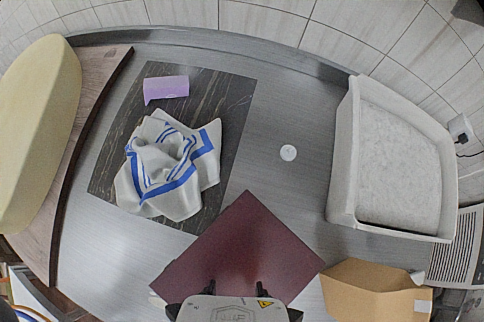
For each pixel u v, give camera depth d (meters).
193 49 0.463
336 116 0.430
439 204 0.326
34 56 0.292
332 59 0.427
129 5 0.361
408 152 0.345
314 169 0.400
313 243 0.363
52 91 0.267
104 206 0.354
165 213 0.344
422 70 0.308
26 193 0.246
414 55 0.287
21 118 0.242
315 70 0.439
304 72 0.459
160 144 0.352
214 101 0.423
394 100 0.347
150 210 0.351
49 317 0.255
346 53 0.390
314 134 0.420
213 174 0.377
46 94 0.258
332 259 0.356
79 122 0.367
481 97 0.207
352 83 0.324
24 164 0.226
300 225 0.371
